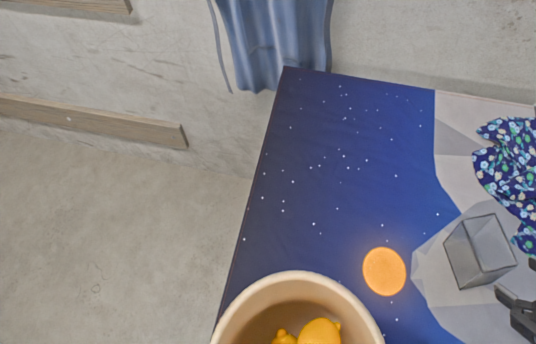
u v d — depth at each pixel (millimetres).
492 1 816
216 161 1717
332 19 958
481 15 849
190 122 1508
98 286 1588
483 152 787
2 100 1692
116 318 1521
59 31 1251
